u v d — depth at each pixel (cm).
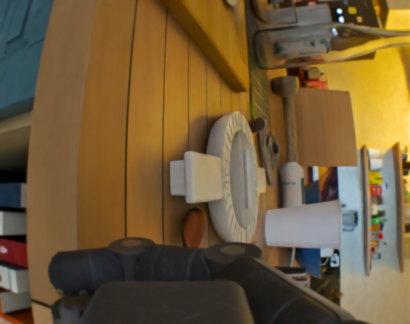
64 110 14.2
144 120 19.1
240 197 31.8
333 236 47.4
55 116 14.5
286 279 7.0
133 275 9.4
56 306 9.2
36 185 14.4
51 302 13.1
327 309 5.4
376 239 280.3
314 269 78.6
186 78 25.6
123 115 17.0
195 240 21.5
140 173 18.3
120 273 9.3
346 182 300.8
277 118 77.0
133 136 17.9
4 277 27.2
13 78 19.9
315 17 297.5
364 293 242.5
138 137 18.4
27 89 18.9
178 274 8.8
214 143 27.1
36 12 20.6
